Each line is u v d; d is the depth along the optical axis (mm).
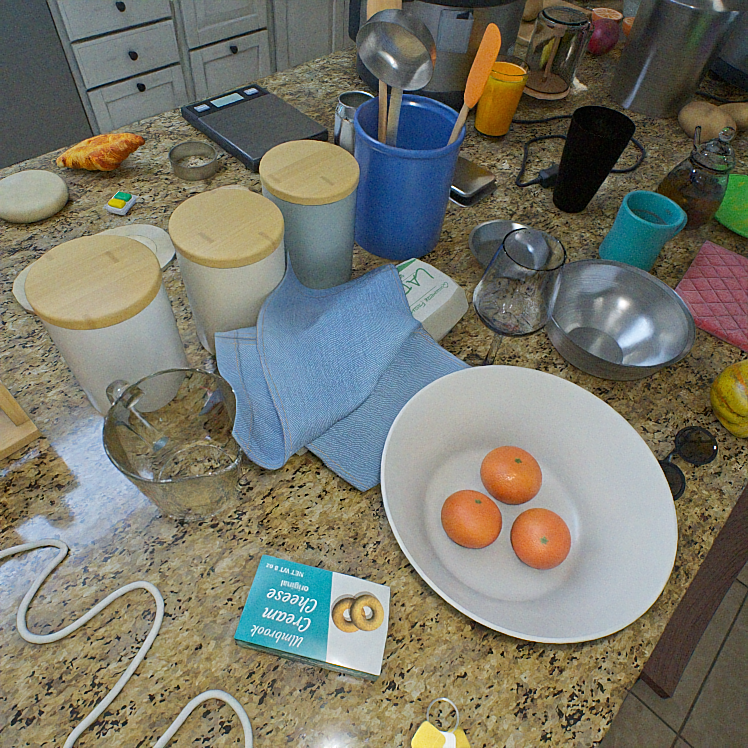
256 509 533
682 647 772
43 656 443
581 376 668
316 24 2603
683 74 1025
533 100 1100
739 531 893
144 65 2127
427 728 429
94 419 579
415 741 424
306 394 498
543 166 953
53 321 455
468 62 945
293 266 663
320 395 503
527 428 564
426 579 409
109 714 423
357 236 772
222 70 2387
